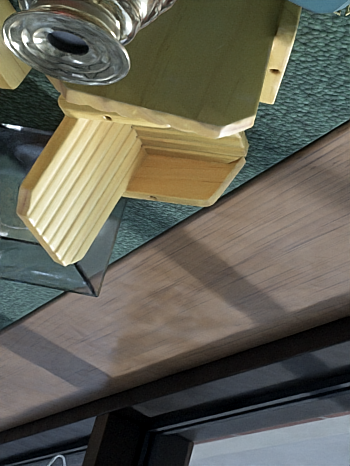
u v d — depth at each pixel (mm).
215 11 515
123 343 1133
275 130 659
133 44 497
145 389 1253
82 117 625
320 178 699
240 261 855
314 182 706
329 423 1320
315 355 947
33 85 686
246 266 861
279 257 829
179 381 1173
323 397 1021
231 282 900
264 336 1000
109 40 304
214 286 919
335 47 566
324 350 929
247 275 878
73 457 1659
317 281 852
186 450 1355
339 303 881
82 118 627
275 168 705
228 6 518
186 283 929
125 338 1116
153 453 1330
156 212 813
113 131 665
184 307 985
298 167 693
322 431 1360
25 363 1310
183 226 824
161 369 1183
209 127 475
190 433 1324
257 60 499
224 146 678
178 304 982
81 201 662
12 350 1272
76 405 1438
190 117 475
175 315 1011
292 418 1147
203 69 492
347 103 611
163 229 838
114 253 910
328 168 684
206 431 1294
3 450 1760
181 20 509
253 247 825
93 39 308
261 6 520
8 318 1159
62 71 328
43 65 327
